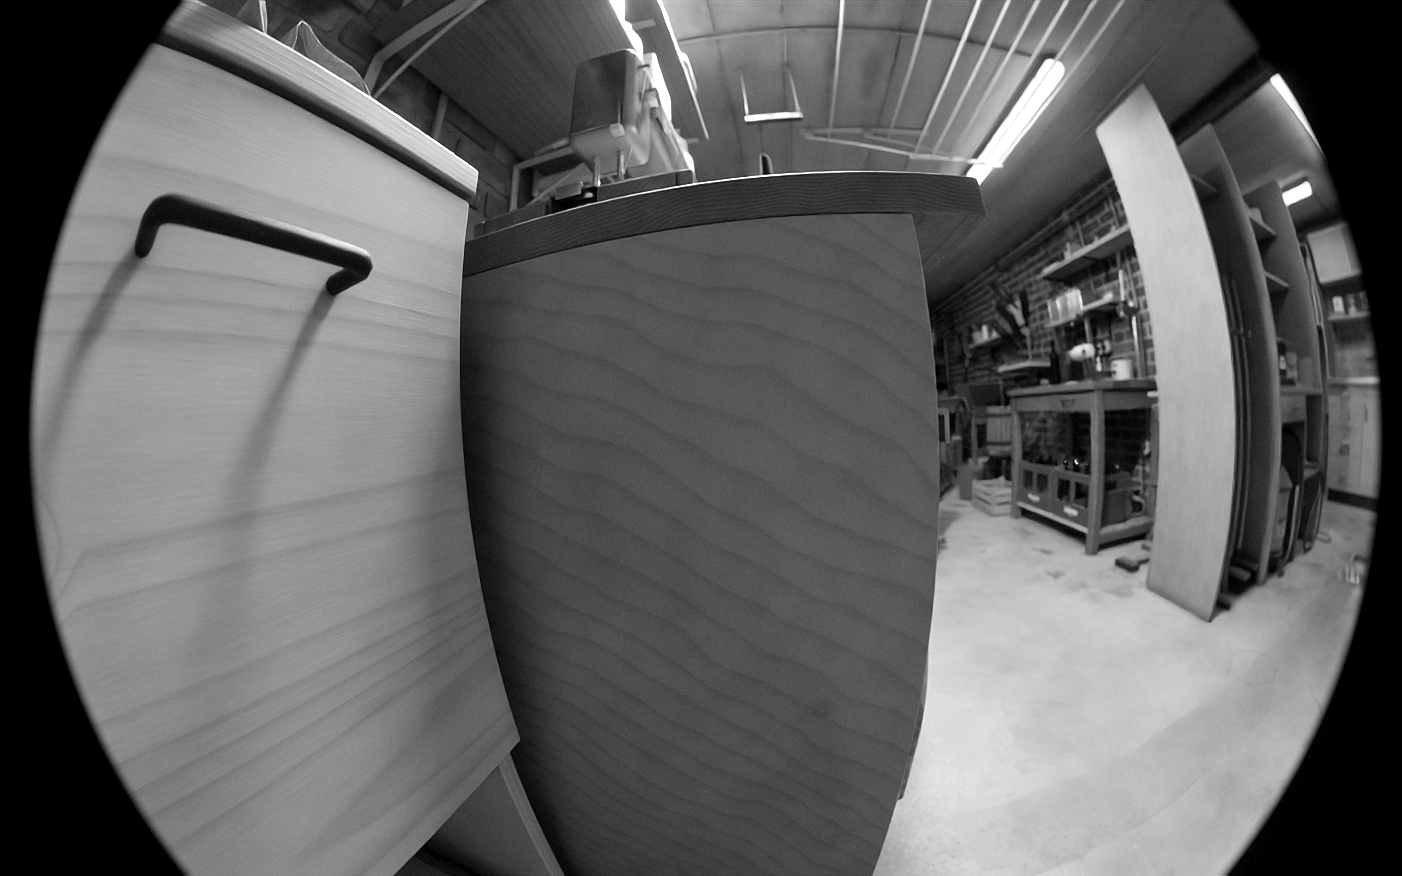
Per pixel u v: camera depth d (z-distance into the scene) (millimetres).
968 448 4464
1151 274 941
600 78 362
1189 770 240
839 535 216
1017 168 1761
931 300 4960
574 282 236
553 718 255
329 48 246
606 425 236
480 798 224
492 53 437
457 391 212
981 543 2084
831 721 220
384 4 294
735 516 226
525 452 247
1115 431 1872
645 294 229
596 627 244
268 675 78
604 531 239
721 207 219
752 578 225
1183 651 593
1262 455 613
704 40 1122
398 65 389
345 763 96
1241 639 424
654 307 229
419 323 181
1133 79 674
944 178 195
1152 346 1441
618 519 237
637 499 235
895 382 208
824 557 218
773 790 229
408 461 174
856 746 218
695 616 232
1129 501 1563
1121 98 834
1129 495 1563
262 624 82
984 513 2684
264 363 95
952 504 3096
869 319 209
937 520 207
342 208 122
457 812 233
